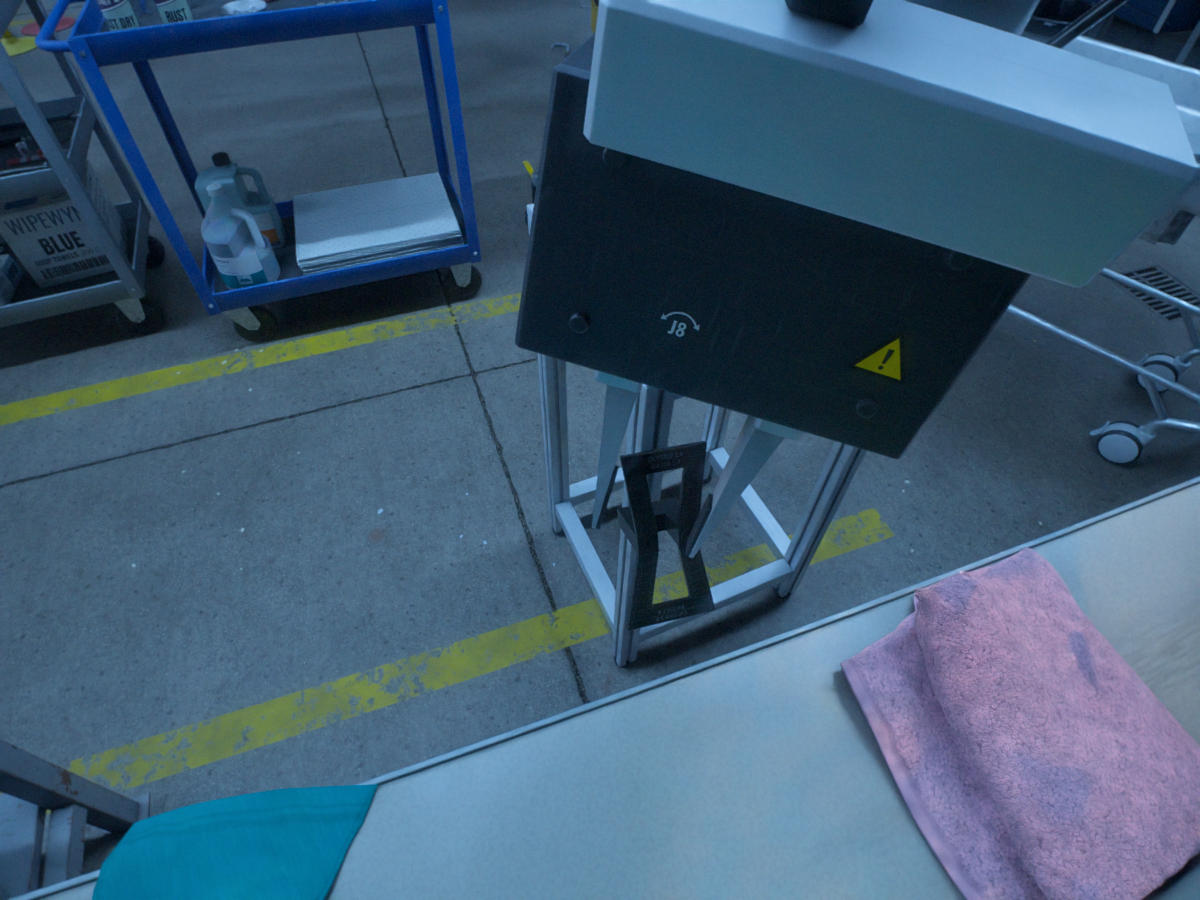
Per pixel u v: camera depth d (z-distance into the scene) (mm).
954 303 174
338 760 1283
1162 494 505
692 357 202
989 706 350
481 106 3157
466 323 2126
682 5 93
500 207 2574
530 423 1855
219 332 2086
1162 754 347
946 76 93
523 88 3297
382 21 1513
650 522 303
